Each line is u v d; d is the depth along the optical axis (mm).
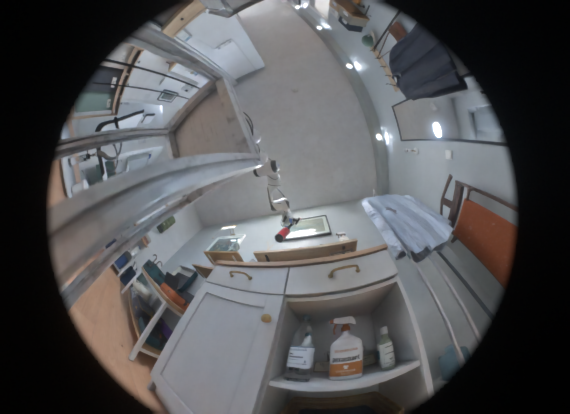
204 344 172
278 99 1320
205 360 110
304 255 956
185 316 267
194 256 1510
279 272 479
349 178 1724
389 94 478
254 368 116
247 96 1323
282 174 1913
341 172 1714
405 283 410
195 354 119
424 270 362
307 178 1871
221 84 181
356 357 112
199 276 1071
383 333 140
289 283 413
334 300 318
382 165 1341
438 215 280
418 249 262
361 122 1238
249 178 2035
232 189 2184
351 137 1415
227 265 595
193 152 341
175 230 1895
